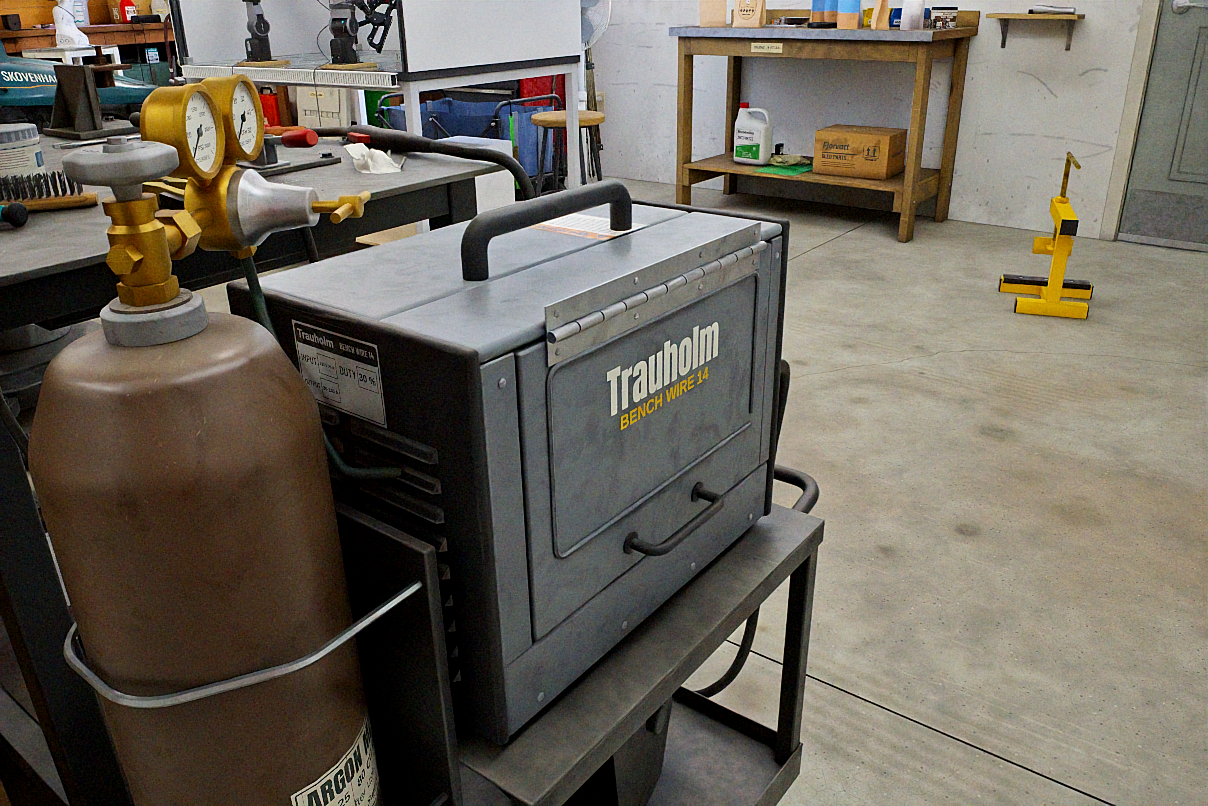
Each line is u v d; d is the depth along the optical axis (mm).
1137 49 3821
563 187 4663
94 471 513
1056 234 3295
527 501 680
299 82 3217
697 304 808
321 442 611
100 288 889
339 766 662
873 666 1566
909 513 2019
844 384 2681
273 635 585
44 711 947
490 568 661
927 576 1802
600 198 843
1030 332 3056
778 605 1728
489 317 660
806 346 2970
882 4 3878
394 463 683
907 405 2540
